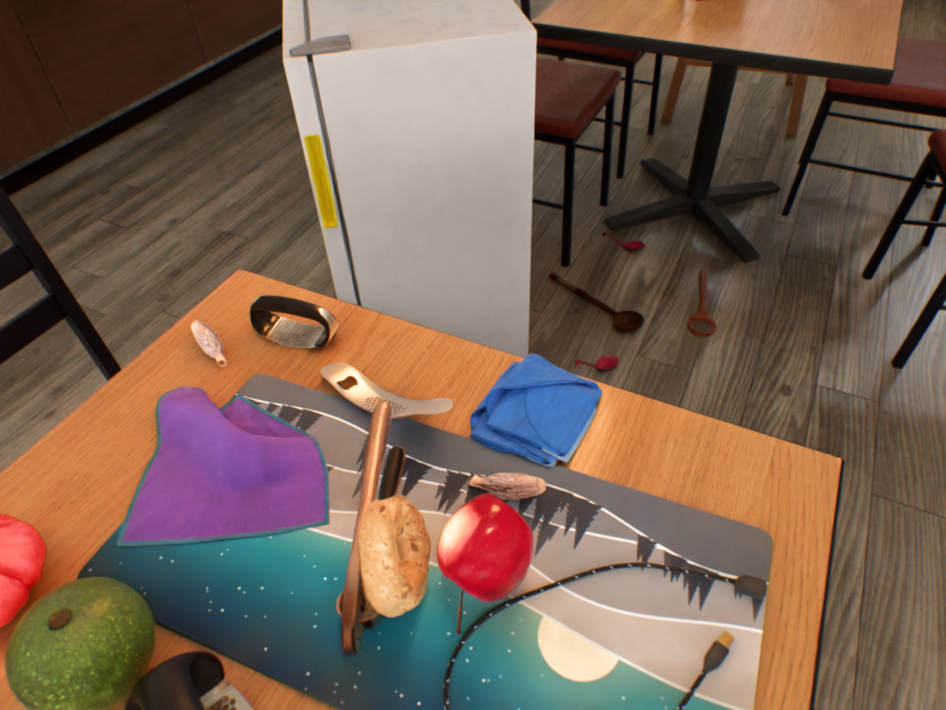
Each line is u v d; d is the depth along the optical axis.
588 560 0.575
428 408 0.652
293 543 0.597
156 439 0.692
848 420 1.630
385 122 1.252
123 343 1.921
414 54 1.178
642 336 1.865
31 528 0.573
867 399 1.675
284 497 0.629
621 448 0.663
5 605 0.524
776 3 1.559
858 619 1.286
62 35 2.452
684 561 0.571
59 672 0.446
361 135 1.260
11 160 2.417
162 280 2.127
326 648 0.529
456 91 1.239
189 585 0.571
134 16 2.682
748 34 1.429
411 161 1.318
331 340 0.790
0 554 0.539
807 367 1.760
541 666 0.514
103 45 2.601
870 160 2.499
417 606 0.551
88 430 0.704
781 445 0.659
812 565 0.569
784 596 0.550
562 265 2.101
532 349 1.844
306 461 0.652
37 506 0.639
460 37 1.181
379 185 1.339
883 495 1.478
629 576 0.563
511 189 1.408
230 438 0.637
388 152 1.295
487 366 0.750
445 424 0.693
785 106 2.840
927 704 1.177
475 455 0.659
